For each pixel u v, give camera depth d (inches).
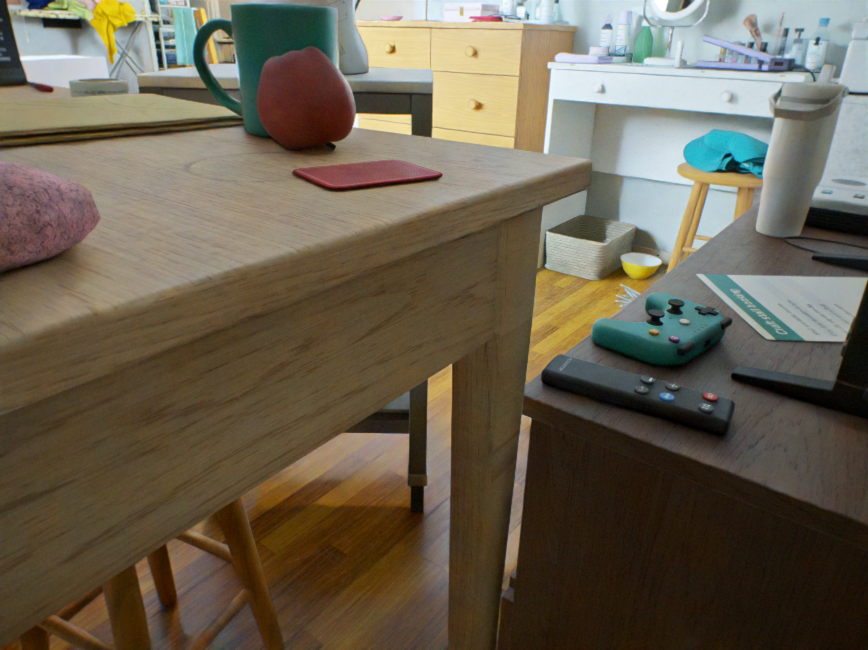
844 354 19.10
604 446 21.44
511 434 20.87
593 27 95.27
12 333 6.95
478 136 94.01
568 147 93.45
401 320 14.65
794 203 40.80
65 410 8.82
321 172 14.66
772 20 81.57
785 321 29.31
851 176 50.47
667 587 21.92
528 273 18.59
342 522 45.67
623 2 91.62
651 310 26.43
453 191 13.74
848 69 52.80
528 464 23.96
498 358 18.71
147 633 26.59
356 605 39.09
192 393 10.47
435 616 38.50
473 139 94.69
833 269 36.34
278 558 42.42
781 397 23.08
